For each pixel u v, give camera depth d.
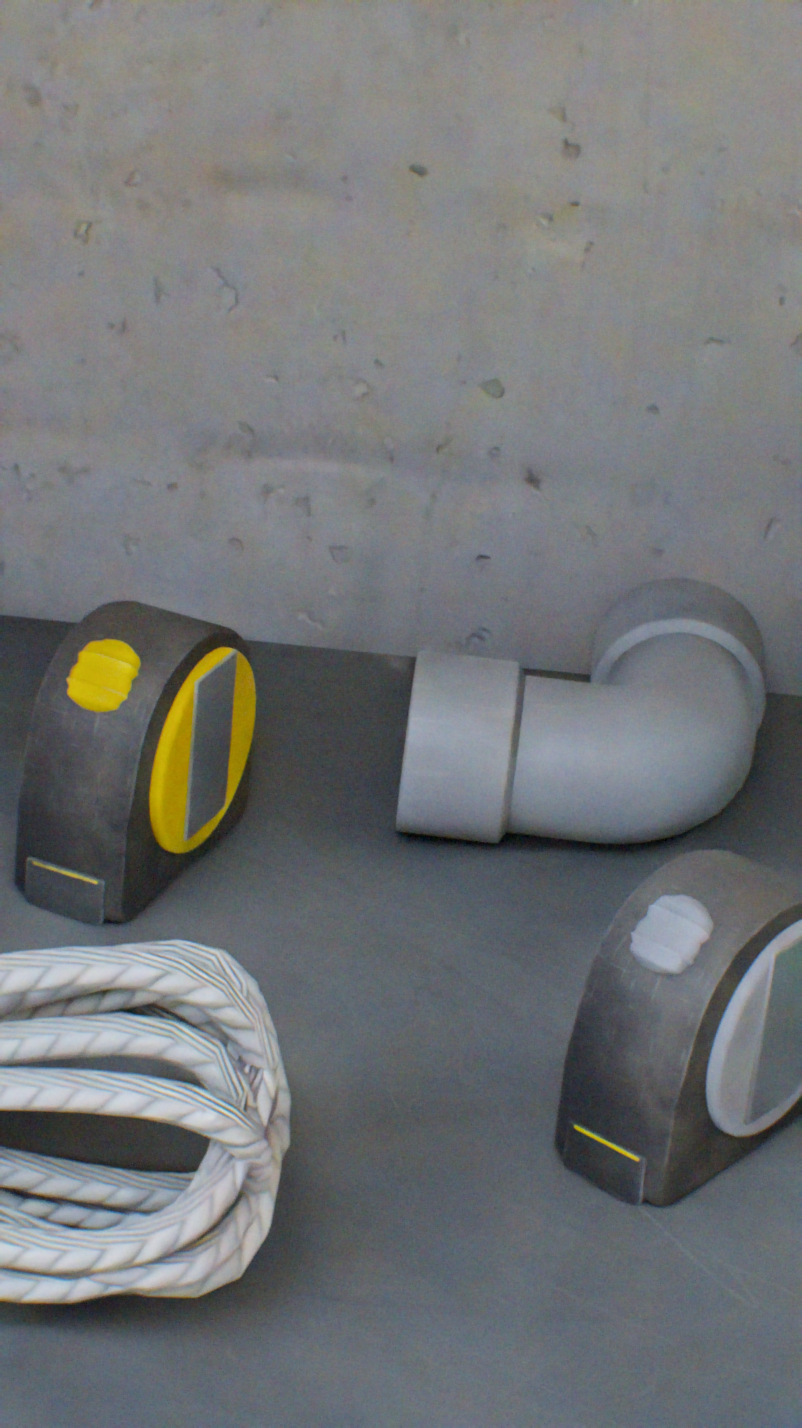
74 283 1.022
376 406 1.037
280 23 0.985
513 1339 0.743
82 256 1.018
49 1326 0.731
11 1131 0.792
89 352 1.031
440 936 0.886
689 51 0.986
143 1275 0.694
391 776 0.959
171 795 0.870
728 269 1.015
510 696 0.907
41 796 0.866
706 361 1.028
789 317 1.021
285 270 1.018
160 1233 0.688
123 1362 0.723
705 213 1.008
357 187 1.006
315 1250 0.764
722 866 0.796
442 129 0.998
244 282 1.020
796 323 1.022
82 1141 0.791
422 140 1.000
